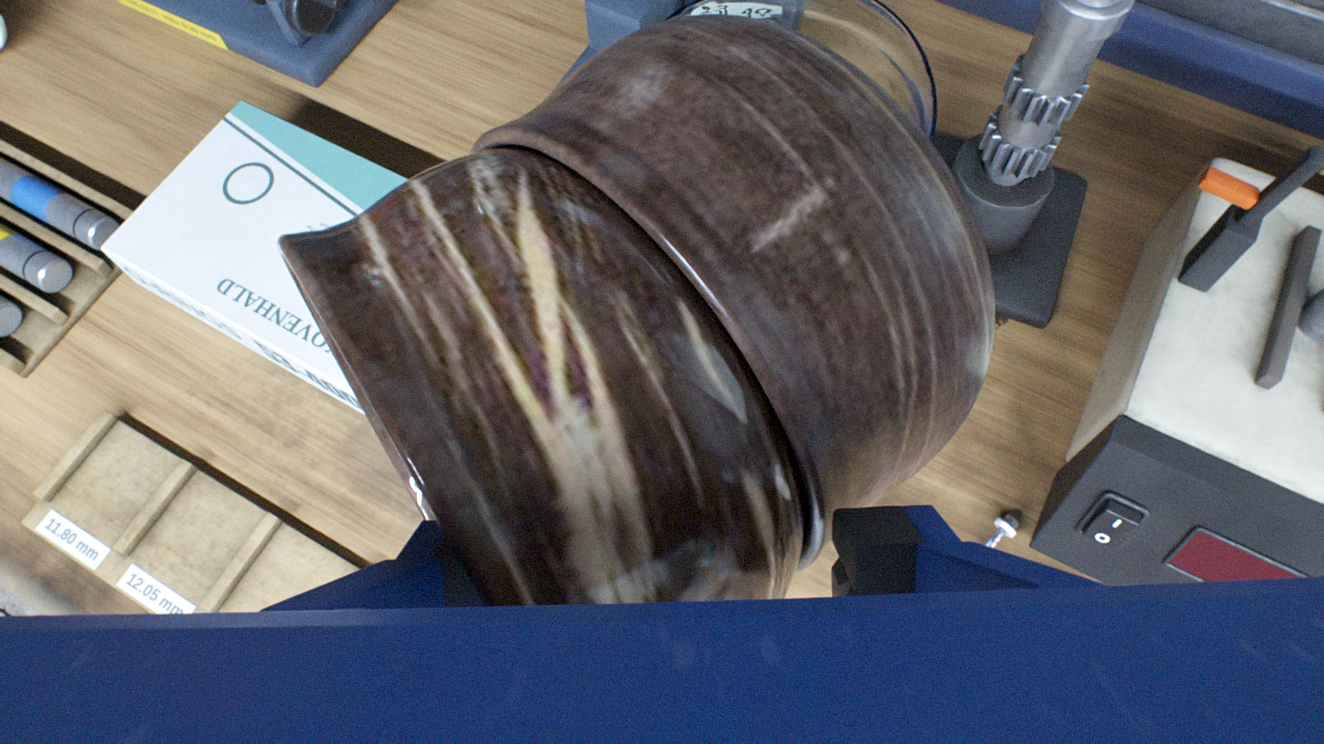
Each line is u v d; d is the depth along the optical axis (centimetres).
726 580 12.4
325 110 67.7
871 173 13.1
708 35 14.3
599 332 11.5
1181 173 62.7
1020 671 7.3
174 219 58.1
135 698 7.3
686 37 14.5
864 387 13.3
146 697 7.3
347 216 57.7
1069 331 57.5
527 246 12.0
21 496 54.8
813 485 13.3
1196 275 46.2
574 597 11.4
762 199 12.8
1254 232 42.8
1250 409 44.1
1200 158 63.2
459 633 8.2
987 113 65.5
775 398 12.5
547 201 12.5
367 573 11.6
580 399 11.3
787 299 12.6
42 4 74.1
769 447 12.6
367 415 19.2
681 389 11.7
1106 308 58.1
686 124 13.2
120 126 67.8
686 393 11.7
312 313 17.2
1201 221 49.1
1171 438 44.0
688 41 14.3
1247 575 44.7
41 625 8.6
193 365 58.5
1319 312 44.3
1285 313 45.1
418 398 11.0
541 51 69.6
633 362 11.5
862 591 12.3
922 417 14.3
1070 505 47.5
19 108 69.0
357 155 60.0
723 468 11.9
